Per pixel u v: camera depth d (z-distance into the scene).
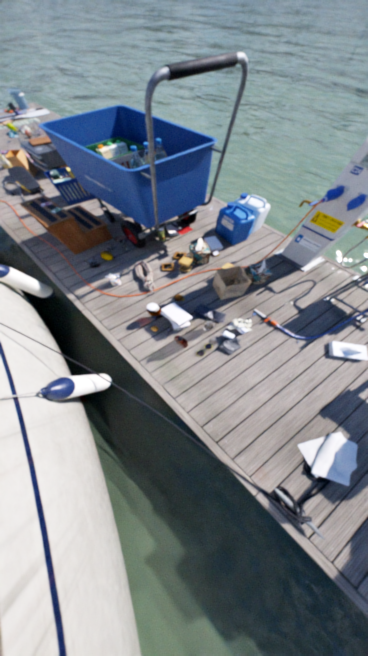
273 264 1.450
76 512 0.650
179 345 1.153
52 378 0.987
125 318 1.237
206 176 1.106
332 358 1.118
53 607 0.447
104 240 1.544
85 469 0.833
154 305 1.080
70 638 0.448
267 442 0.927
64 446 0.768
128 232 1.419
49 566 0.484
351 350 1.073
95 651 0.490
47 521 0.539
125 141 1.266
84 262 1.456
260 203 1.401
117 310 1.263
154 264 1.448
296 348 1.146
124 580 0.805
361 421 0.969
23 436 0.624
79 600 0.512
